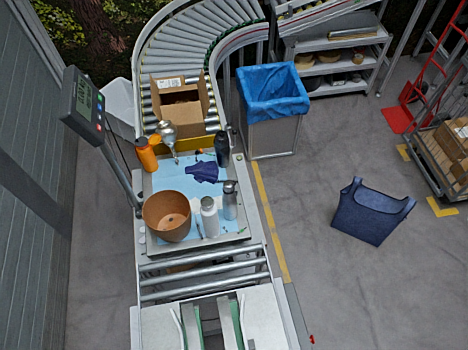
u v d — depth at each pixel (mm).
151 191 1597
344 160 2807
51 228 2120
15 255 1698
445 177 2438
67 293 2175
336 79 3109
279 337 1270
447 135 2543
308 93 3038
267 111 2298
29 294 1758
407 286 2250
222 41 2231
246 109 2308
